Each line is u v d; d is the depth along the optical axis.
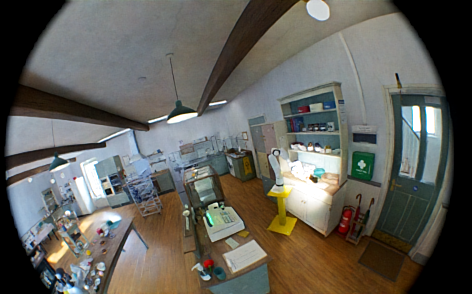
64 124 1.052
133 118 3.024
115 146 4.433
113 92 1.312
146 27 0.583
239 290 0.814
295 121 1.910
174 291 1.138
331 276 0.862
